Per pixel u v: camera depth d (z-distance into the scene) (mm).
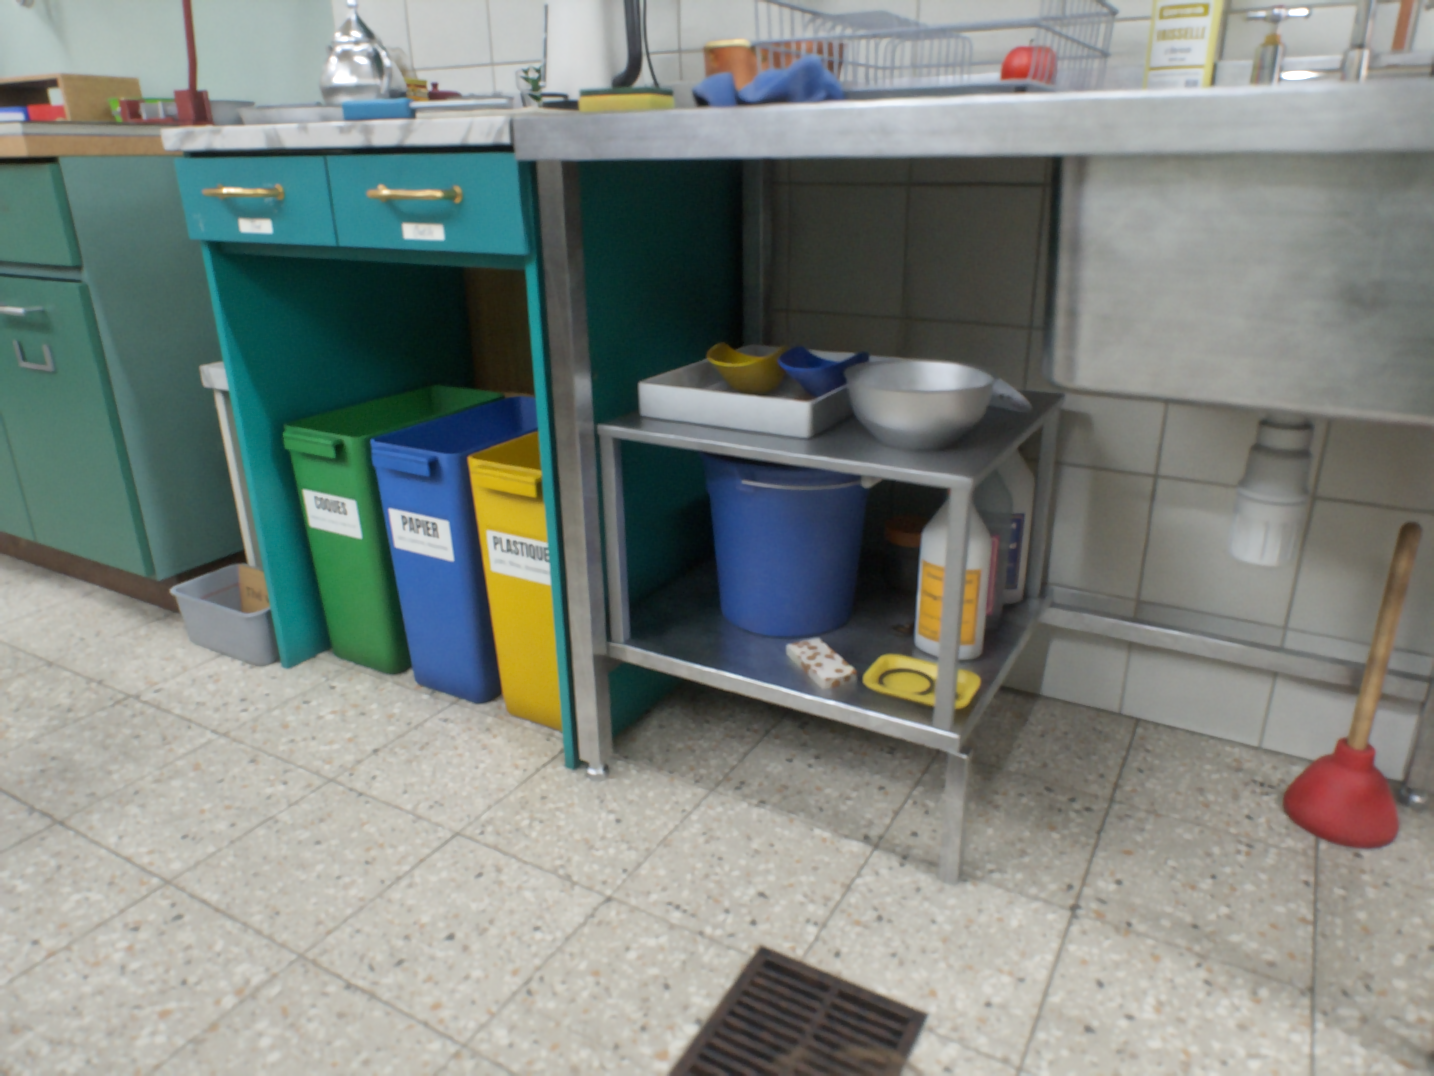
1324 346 842
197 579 1888
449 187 1219
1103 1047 1009
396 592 1711
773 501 1310
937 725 1174
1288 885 1229
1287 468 1069
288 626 1761
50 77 2104
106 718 1628
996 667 1314
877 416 1131
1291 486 1076
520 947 1146
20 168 1679
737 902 1210
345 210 1320
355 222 1318
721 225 1575
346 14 1945
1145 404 1435
